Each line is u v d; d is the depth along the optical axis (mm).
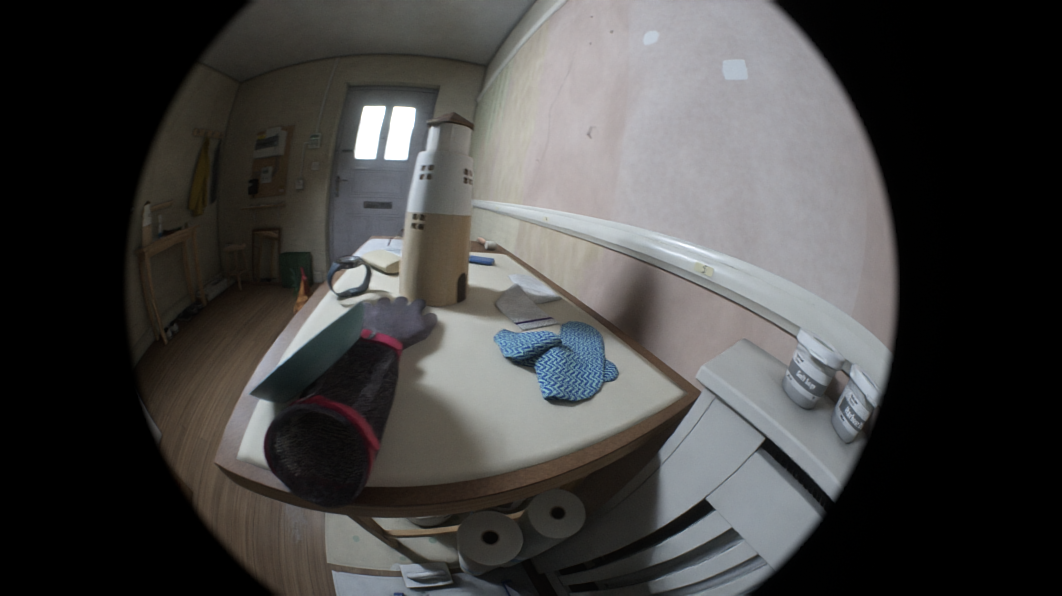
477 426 186
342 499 84
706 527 94
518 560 283
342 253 2126
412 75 1597
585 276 585
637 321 429
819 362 69
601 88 469
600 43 424
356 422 106
